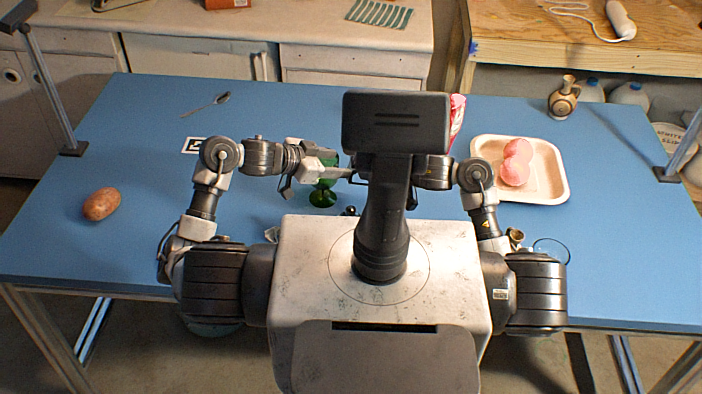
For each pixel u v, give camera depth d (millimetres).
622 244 1344
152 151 1540
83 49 1866
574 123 1695
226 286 696
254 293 688
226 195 1424
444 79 2417
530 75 2485
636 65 1776
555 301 697
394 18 1836
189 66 1923
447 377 512
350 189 1454
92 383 1699
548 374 1887
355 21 1820
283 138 1599
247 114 1677
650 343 1986
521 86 2529
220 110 1687
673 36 1779
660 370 1910
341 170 1220
